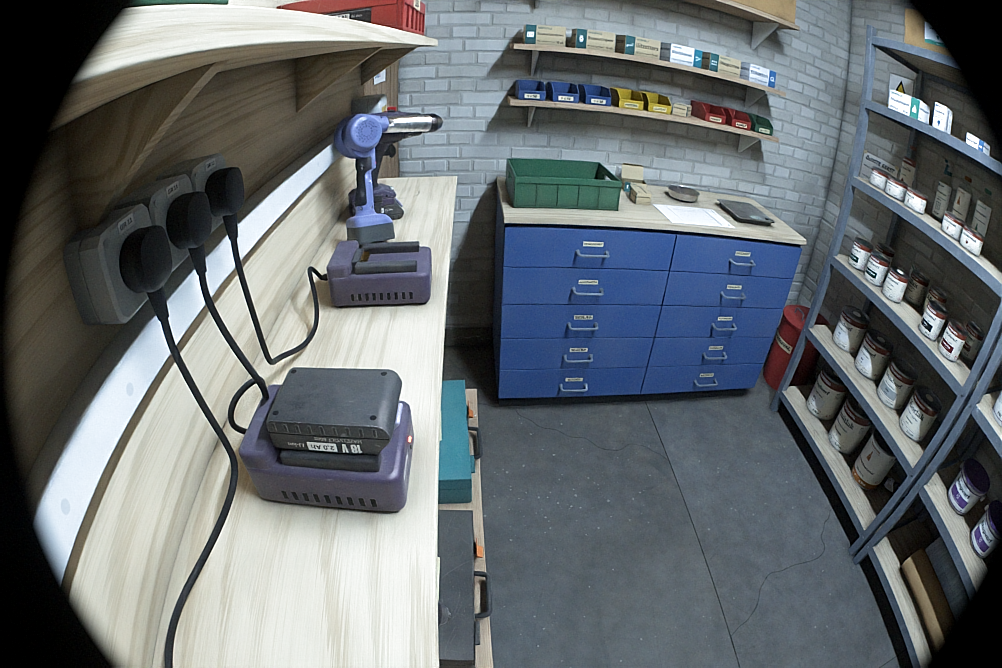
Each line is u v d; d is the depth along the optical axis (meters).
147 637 0.233
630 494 1.822
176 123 0.325
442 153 1.991
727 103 1.918
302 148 0.716
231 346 0.366
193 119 0.356
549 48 1.583
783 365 2.302
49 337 0.185
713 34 1.708
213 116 0.397
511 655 1.255
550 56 1.772
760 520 1.691
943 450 1.058
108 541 0.225
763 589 1.420
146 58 0.076
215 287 0.405
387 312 0.687
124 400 0.249
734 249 1.794
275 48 0.196
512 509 1.746
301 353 0.595
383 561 0.367
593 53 1.603
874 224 1.846
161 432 0.339
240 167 0.492
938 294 1.283
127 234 0.231
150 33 0.073
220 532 0.327
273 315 0.647
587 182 1.691
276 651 0.277
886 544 1.351
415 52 1.706
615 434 2.098
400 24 0.516
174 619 0.238
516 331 1.931
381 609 0.329
